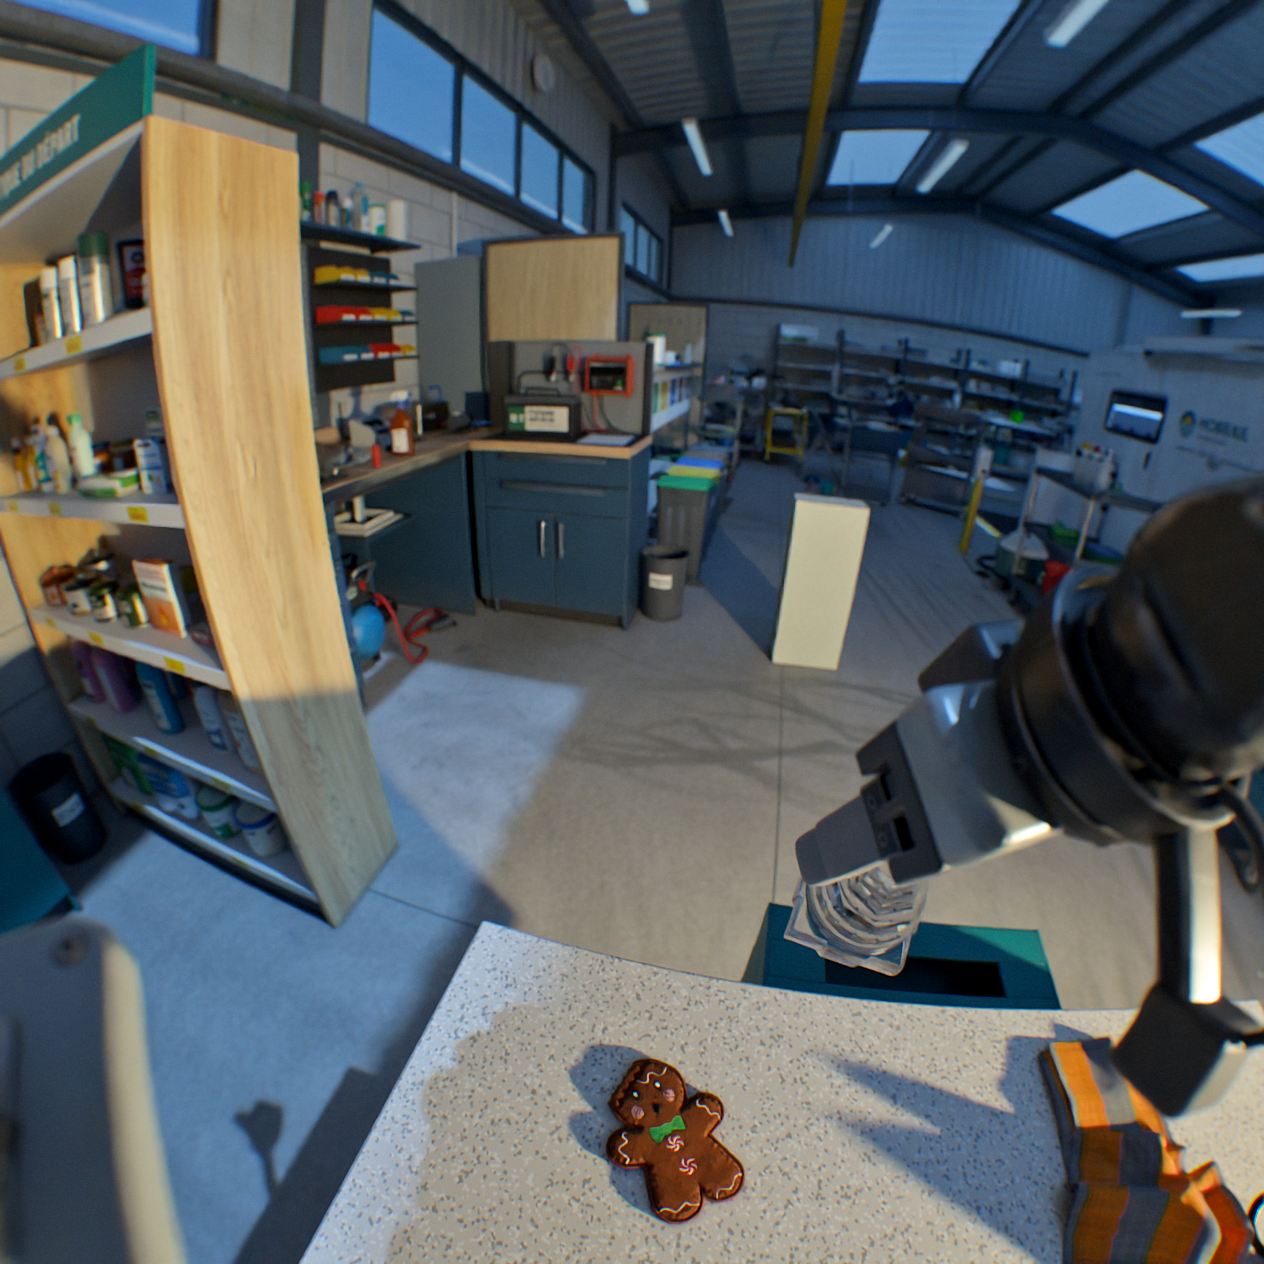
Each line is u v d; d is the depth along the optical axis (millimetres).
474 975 350
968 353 8778
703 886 1465
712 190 8609
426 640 2663
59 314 773
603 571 2690
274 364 888
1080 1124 219
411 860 1495
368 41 2009
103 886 1215
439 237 3069
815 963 428
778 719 2178
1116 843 84
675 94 4941
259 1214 630
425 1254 186
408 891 1397
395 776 1807
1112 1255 145
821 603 2409
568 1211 215
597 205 5737
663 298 9707
